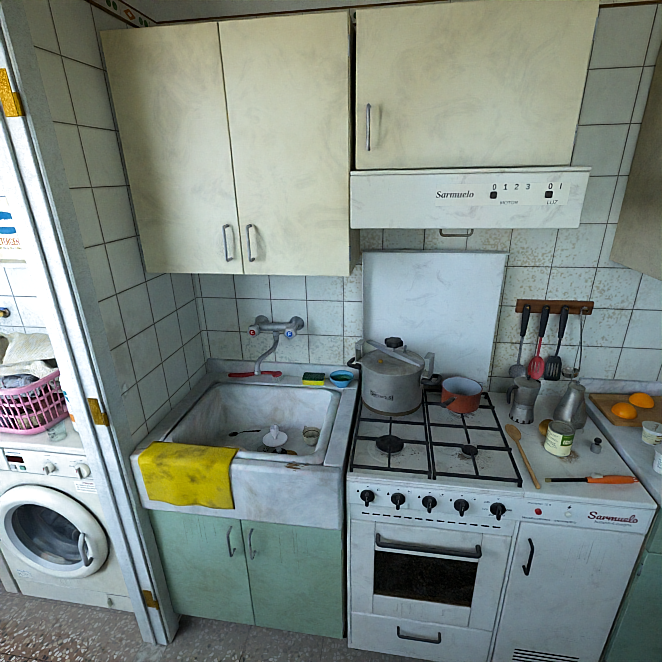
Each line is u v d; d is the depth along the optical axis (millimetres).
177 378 1537
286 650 1515
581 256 1383
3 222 1508
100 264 1113
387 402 1366
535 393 1346
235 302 1650
